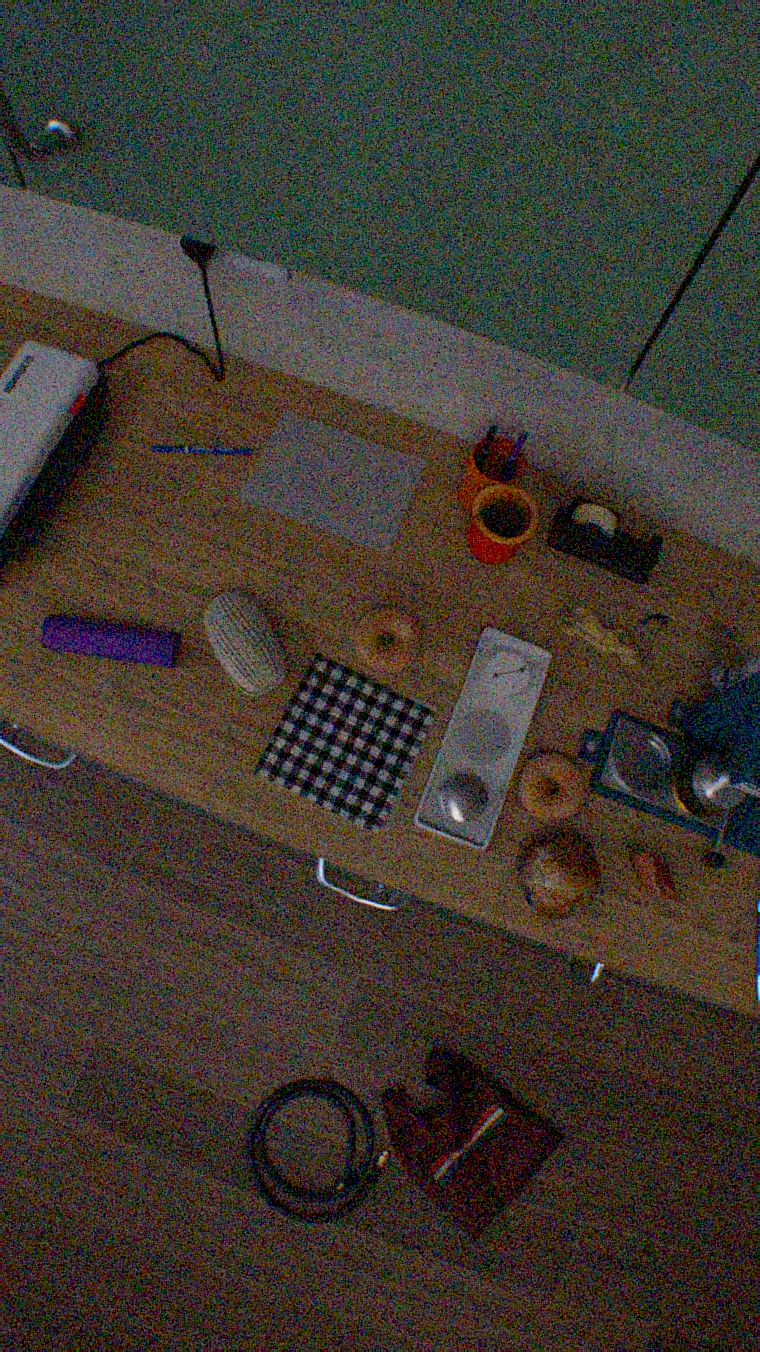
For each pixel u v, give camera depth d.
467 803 0.912
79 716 0.925
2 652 0.938
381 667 0.955
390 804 0.925
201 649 0.962
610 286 0.357
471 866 0.915
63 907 1.670
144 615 0.968
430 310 0.422
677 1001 1.721
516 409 0.974
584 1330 1.490
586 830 0.938
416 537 1.029
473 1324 1.480
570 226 0.333
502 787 0.939
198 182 0.387
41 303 1.094
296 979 1.673
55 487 0.971
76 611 0.962
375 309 0.896
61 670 0.939
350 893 1.007
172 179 0.390
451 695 0.972
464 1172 1.552
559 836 0.898
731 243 0.307
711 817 0.930
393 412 1.082
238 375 1.080
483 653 0.987
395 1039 1.652
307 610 0.988
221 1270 1.475
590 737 0.964
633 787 0.923
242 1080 1.599
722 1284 1.536
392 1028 1.659
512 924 0.899
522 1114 1.594
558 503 1.063
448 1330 1.473
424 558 1.022
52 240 0.969
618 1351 1.480
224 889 1.716
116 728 0.925
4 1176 1.489
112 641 0.910
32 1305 1.415
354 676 0.966
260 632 0.906
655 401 0.419
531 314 0.396
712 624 1.032
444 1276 1.507
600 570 1.040
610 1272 1.531
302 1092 1.587
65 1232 1.468
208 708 0.942
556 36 0.253
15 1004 1.598
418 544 1.027
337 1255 1.505
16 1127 1.522
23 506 0.960
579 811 0.944
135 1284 1.450
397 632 0.967
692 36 0.234
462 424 1.049
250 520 1.016
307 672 0.963
